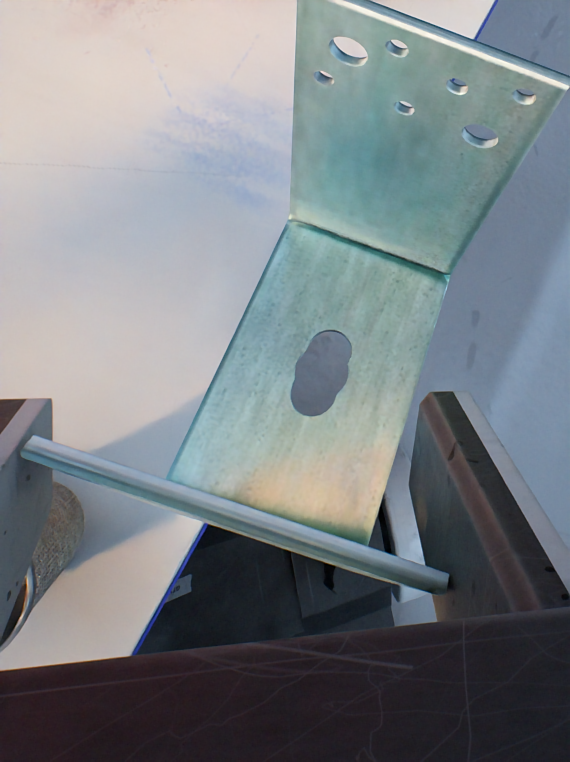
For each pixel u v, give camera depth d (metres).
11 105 0.306
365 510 0.196
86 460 0.091
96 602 0.274
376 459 0.203
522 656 0.052
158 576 0.282
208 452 0.194
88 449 0.285
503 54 0.141
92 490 0.282
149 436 0.292
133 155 0.316
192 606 0.761
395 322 0.224
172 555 0.285
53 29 0.318
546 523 0.085
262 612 0.780
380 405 0.211
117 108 0.318
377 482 0.200
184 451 0.193
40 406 0.100
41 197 0.301
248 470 0.194
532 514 0.086
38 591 0.215
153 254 0.309
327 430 0.204
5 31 0.312
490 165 0.173
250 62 0.342
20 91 0.308
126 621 0.275
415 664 0.050
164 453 0.292
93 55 0.321
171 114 0.325
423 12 0.377
